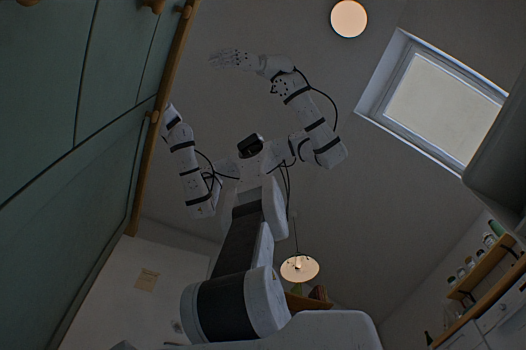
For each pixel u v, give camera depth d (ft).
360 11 6.108
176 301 6.632
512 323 3.425
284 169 8.383
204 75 7.077
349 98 7.339
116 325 5.511
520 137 2.427
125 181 2.459
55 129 1.037
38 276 1.240
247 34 6.579
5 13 0.533
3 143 0.732
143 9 1.384
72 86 1.047
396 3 6.063
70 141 1.206
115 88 1.499
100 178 1.819
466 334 4.161
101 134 1.549
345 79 7.094
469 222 6.962
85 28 0.952
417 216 7.568
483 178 2.678
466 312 4.556
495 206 2.559
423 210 7.449
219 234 9.573
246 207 3.157
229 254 2.391
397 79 7.207
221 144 8.016
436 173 7.026
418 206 7.480
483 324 3.919
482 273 5.834
